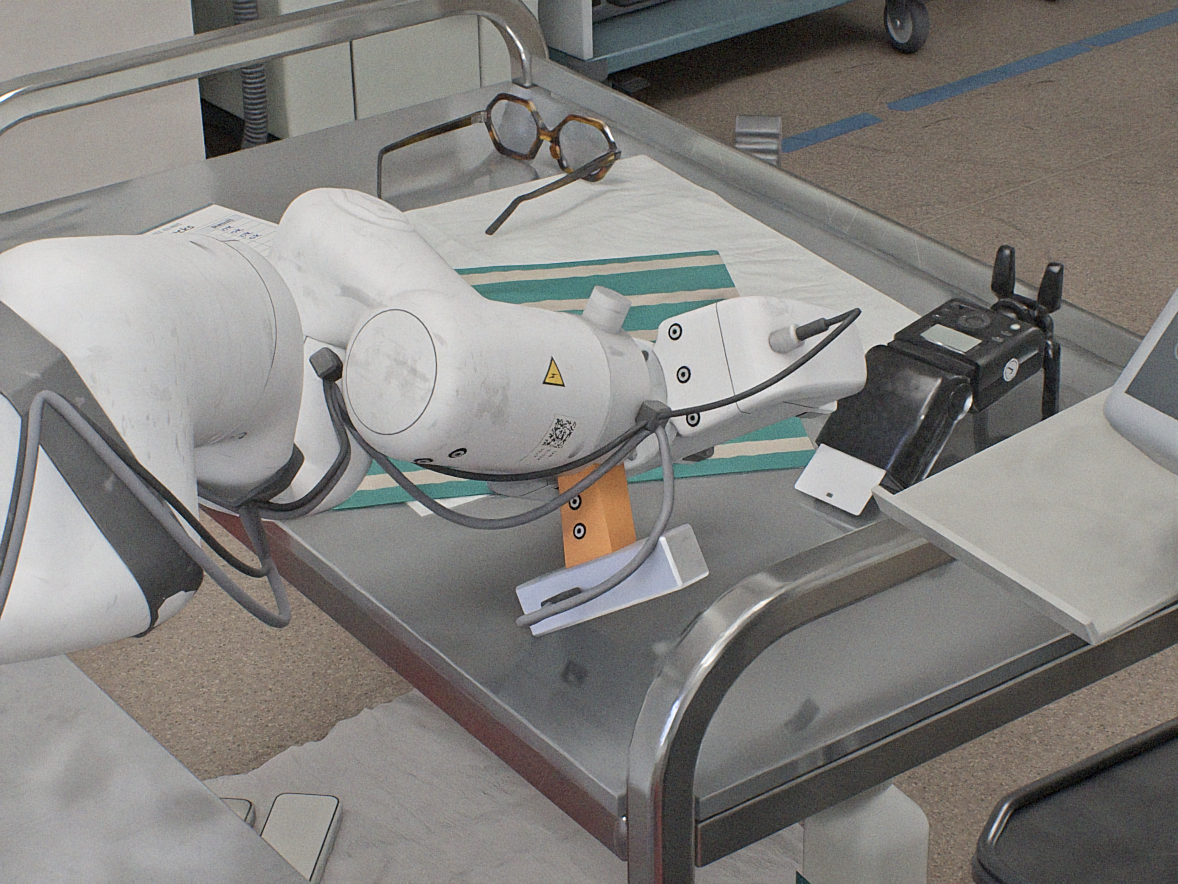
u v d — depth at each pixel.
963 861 2.282
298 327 1.009
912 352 1.389
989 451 0.911
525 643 1.251
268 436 1.032
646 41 3.759
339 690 2.544
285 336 0.996
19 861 1.239
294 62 3.349
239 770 2.427
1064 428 0.917
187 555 0.898
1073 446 0.907
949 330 1.402
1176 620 1.298
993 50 4.152
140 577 0.886
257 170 1.800
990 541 0.864
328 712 2.510
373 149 1.831
